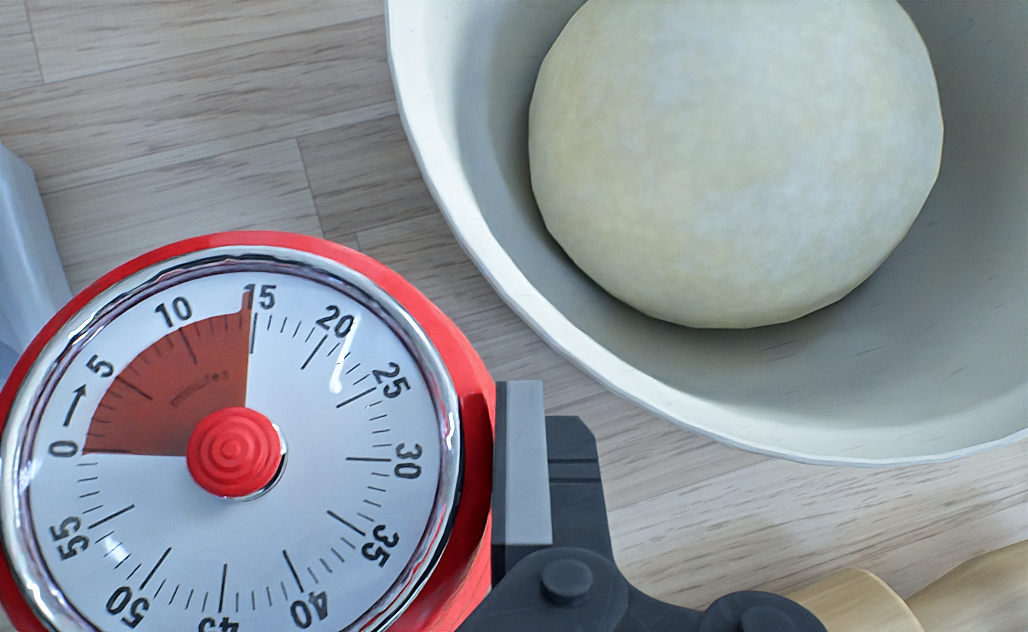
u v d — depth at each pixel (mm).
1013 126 301
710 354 303
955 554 324
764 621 78
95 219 305
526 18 311
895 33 269
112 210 307
